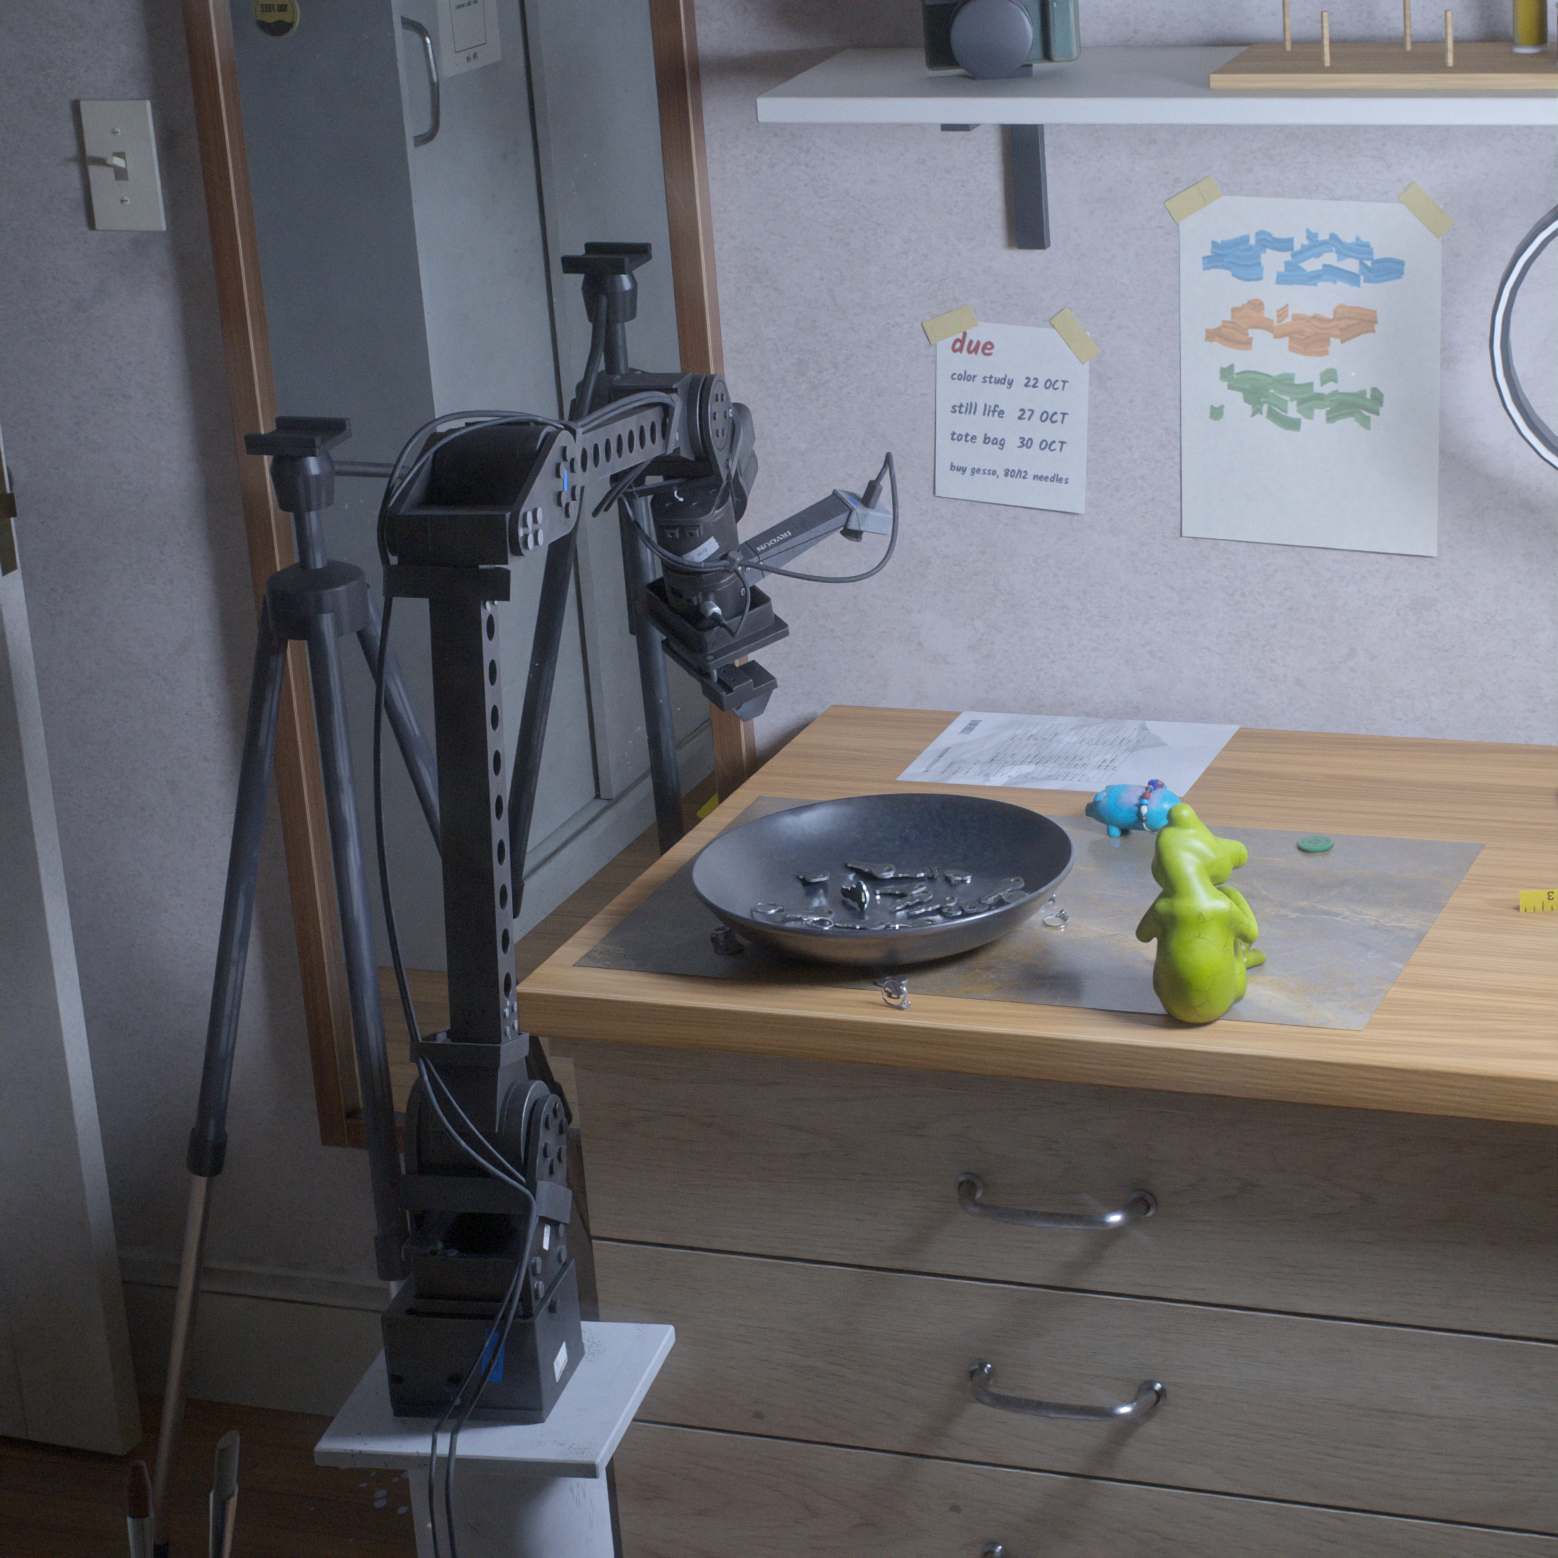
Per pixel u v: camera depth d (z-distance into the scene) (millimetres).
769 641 3075
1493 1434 2987
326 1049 3971
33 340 3859
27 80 3769
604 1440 2562
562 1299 2621
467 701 2555
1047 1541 3154
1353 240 3372
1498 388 3199
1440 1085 2868
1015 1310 3097
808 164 3522
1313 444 3440
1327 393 3421
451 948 2586
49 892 3879
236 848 3570
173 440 3840
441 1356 2590
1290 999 2987
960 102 3240
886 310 3541
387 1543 3894
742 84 3520
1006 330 3506
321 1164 4053
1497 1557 3019
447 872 2577
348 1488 3996
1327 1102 2904
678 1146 3156
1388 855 3229
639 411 2878
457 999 2591
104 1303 4011
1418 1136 2930
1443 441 3401
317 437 3388
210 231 3720
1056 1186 3049
